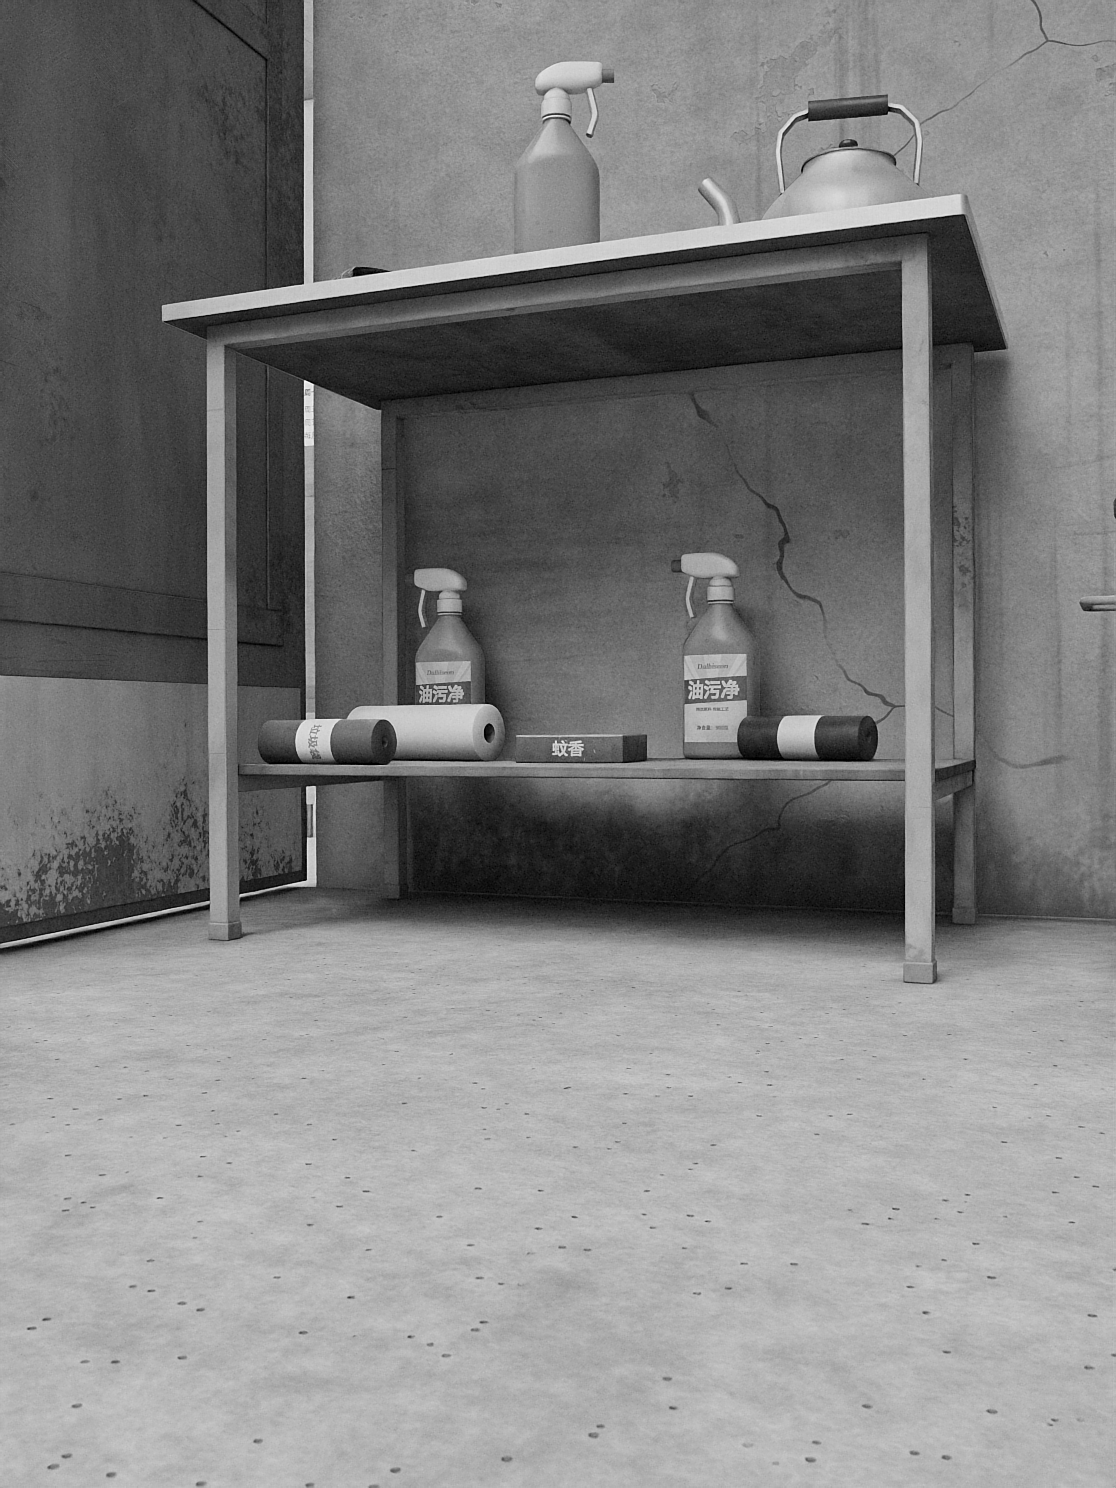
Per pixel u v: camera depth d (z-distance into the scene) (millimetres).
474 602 2018
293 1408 499
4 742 1505
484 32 2003
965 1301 588
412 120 2047
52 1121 867
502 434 1999
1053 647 1728
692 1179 753
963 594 1693
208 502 1604
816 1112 881
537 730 1984
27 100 1535
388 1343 553
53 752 1579
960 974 1361
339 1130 848
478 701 1894
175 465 1800
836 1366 530
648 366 1803
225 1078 974
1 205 1499
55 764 1582
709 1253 646
